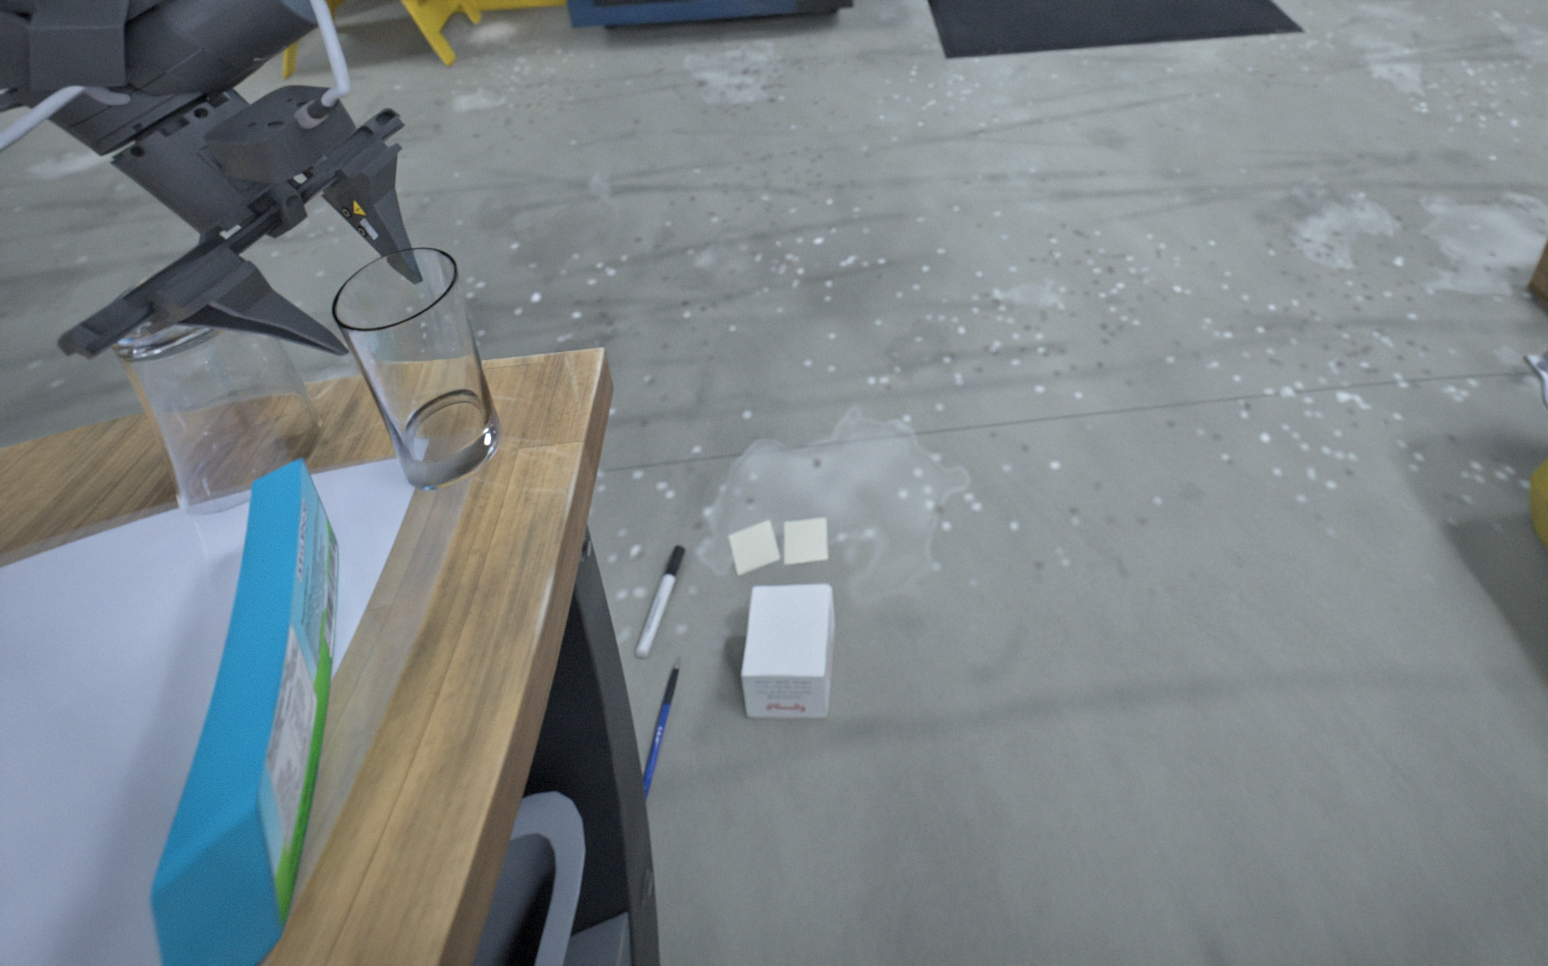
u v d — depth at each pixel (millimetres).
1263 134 2192
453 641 494
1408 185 2014
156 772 478
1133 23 2677
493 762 452
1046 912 1030
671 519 1378
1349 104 2295
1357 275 1780
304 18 502
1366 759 1136
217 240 496
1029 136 2204
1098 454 1453
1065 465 1438
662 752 1135
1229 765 1119
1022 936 1020
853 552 1326
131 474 598
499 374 641
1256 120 2243
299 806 437
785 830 1075
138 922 446
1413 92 2335
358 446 596
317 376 1639
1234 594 1266
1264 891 1053
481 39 2715
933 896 1036
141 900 450
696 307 1749
